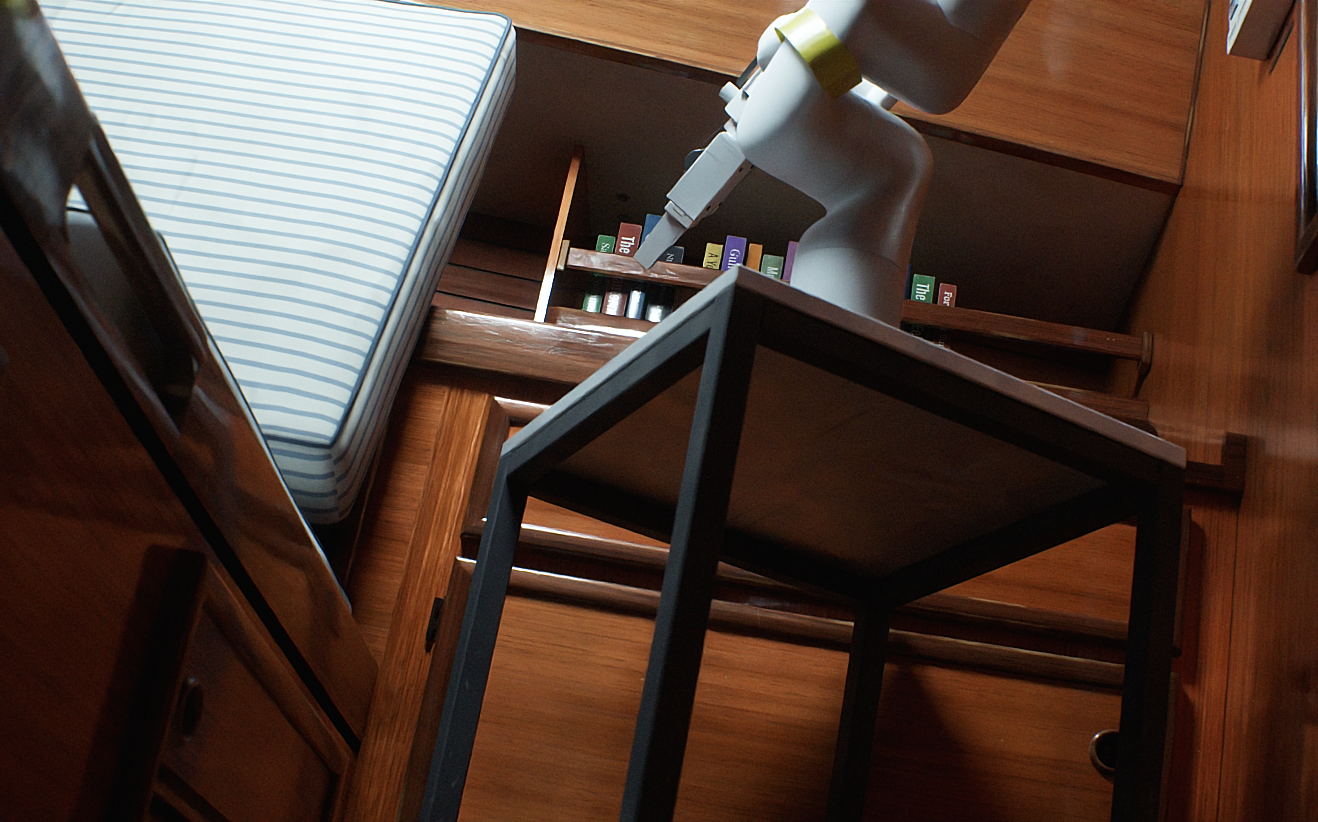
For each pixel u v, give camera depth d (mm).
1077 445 1288
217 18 1969
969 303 2725
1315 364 1561
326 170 1789
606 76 2349
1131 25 2307
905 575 1610
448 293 2658
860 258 1465
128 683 1020
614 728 1664
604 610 1711
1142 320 2477
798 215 2583
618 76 2345
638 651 1694
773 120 1480
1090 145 2324
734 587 1732
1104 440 1301
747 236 2663
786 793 1638
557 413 1447
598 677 1684
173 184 1756
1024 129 2319
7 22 740
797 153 1485
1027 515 1462
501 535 1507
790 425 1384
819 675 1684
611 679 1683
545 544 1731
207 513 1122
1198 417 2018
